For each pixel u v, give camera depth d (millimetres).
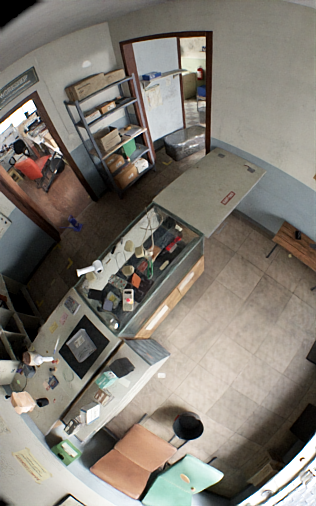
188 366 1990
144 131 2419
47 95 1049
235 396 1849
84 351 1158
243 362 1995
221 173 1737
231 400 1832
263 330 2122
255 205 2318
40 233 2183
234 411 1778
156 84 2079
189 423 1723
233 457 1522
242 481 1337
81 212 2770
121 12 485
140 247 1409
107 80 1317
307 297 2247
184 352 2048
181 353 2044
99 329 1236
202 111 3282
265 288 2303
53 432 962
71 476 599
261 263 2420
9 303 1596
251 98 1181
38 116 3061
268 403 1795
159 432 1672
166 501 770
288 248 1998
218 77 1140
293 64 715
